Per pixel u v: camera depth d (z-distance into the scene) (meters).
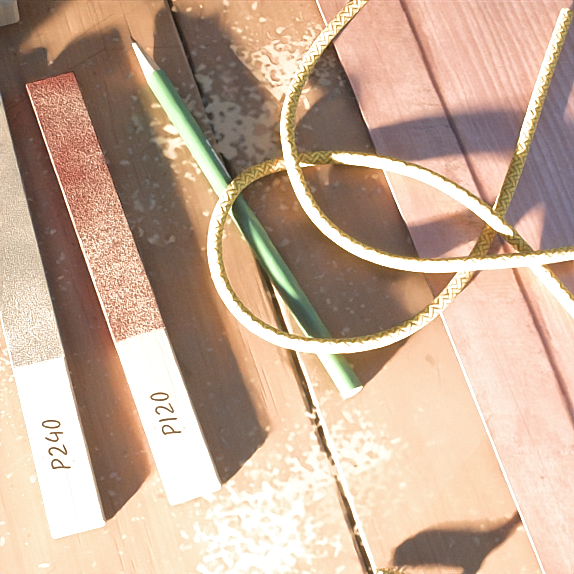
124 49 0.569
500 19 0.582
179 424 0.504
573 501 0.504
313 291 0.533
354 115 0.564
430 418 0.516
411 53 0.573
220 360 0.520
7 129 0.546
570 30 0.582
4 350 0.516
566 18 0.578
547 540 0.498
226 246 0.538
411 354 0.525
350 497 0.503
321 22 0.580
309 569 0.492
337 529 0.498
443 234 0.542
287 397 0.516
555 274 0.539
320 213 0.539
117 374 0.515
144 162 0.550
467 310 0.530
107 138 0.553
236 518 0.497
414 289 0.536
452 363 0.525
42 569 0.486
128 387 0.514
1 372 0.513
